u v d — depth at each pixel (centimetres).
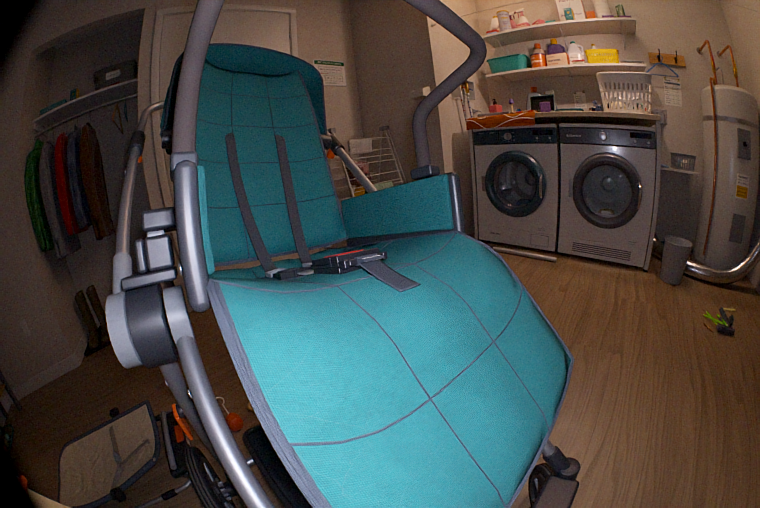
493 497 13.0
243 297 14.8
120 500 20.1
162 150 112.6
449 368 18.8
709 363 53.4
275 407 10.4
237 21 121.4
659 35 98.2
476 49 26.4
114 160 116.1
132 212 137.2
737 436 23.5
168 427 55.6
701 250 111.0
